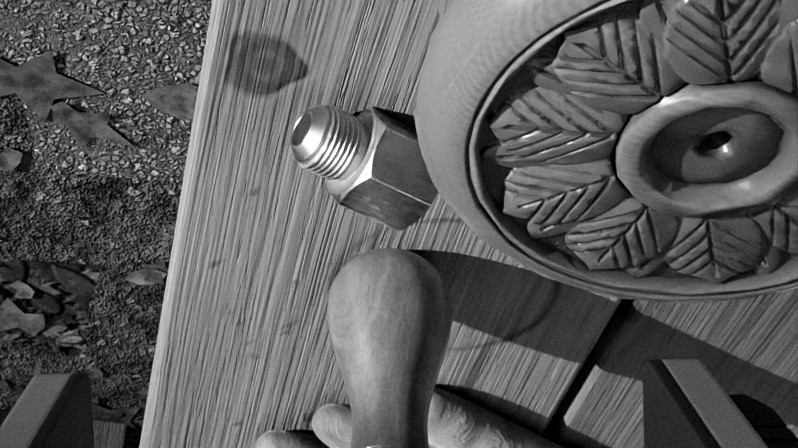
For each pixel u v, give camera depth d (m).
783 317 0.434
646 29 0.213
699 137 0.231
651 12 0.211
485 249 0.418
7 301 1.889
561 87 0.223
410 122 0.379
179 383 0.484
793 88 0.219
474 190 0.242
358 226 0.414
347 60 0.363
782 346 0.445
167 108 1.587
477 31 0.219
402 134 0.364
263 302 0.446
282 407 0.492
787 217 0.243
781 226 0.244
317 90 0.372
